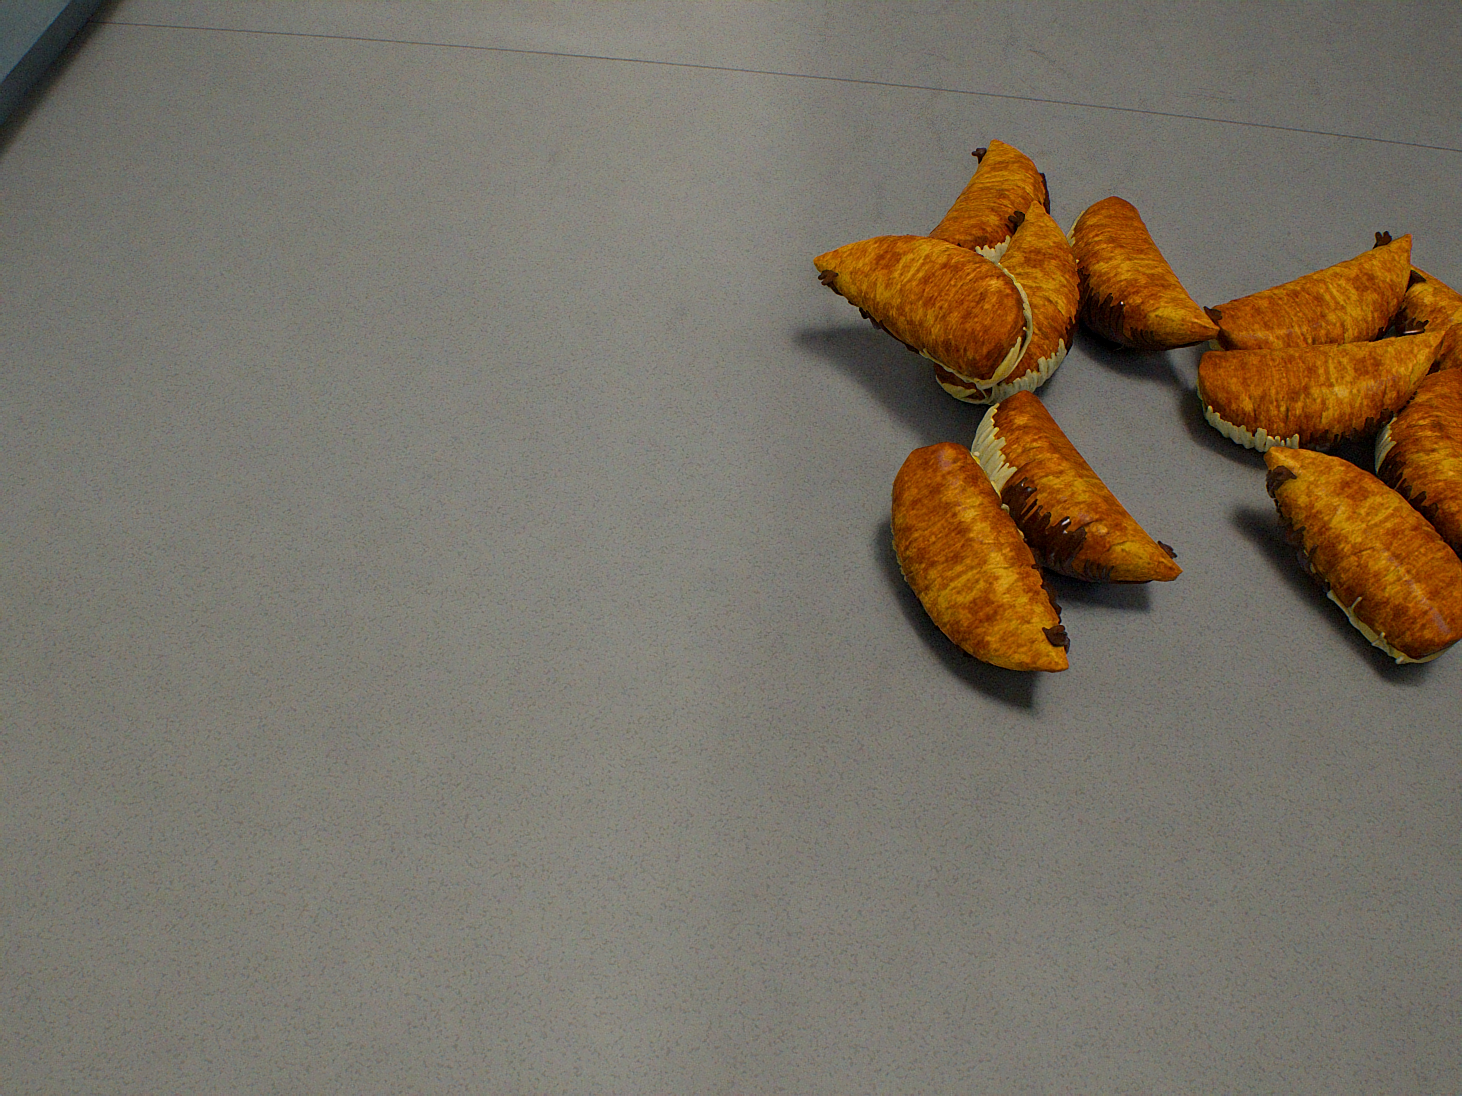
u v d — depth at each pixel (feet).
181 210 3.658
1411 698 2.765
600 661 2.753
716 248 3.624
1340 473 2.797
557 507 3.014
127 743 2.583
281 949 2.333
